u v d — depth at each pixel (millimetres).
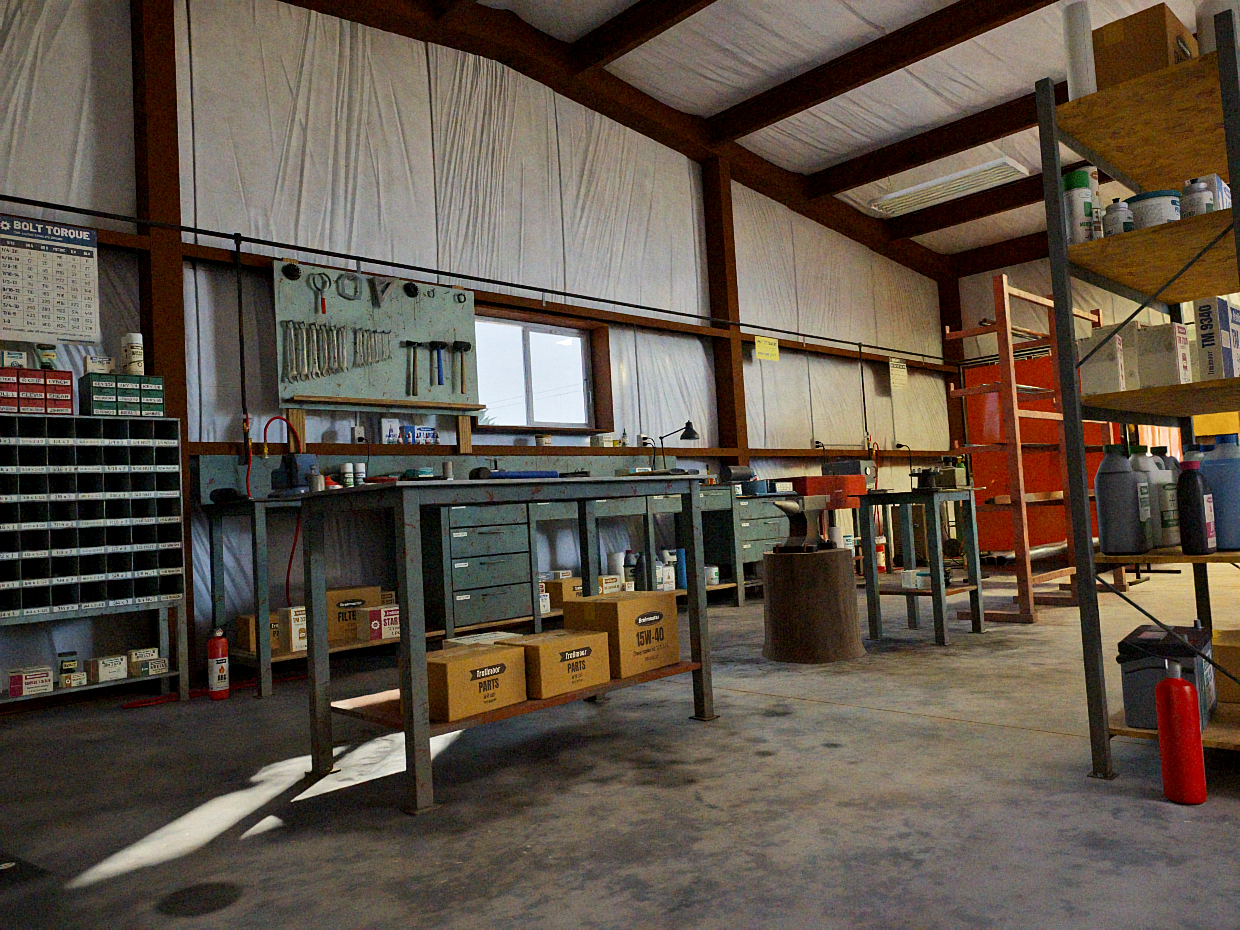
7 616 3580
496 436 6032
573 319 6300
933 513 4353
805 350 8776
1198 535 2144
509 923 1633
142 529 4142
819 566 4091
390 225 5543
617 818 2156
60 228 4084
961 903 1608
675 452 6950
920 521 8901
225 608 4668
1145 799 2076
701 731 2938
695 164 7772
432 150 5825
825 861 1829
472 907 1709
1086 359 2280
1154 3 5864
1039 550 5214
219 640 3998
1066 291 2300
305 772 2713
